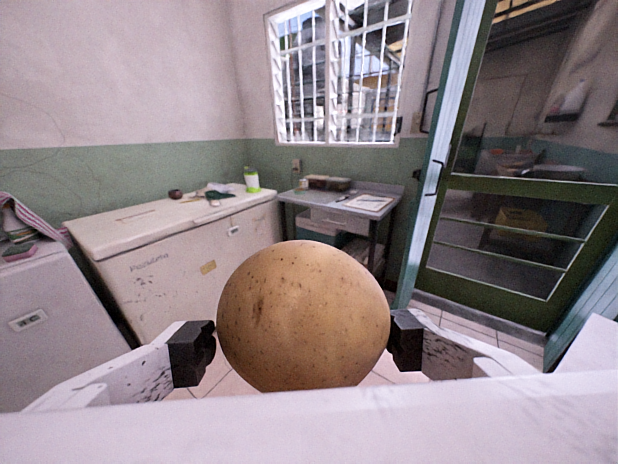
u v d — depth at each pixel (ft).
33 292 2.617
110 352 3.435
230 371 4.075
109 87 4.142
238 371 0.261
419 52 3.702
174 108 5.097
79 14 3.658
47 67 3.519
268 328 0.212
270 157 6.609
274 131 6.158
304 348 0.202
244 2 5.159
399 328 0.255
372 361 0.223
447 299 5.647
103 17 3.880
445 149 3.693
